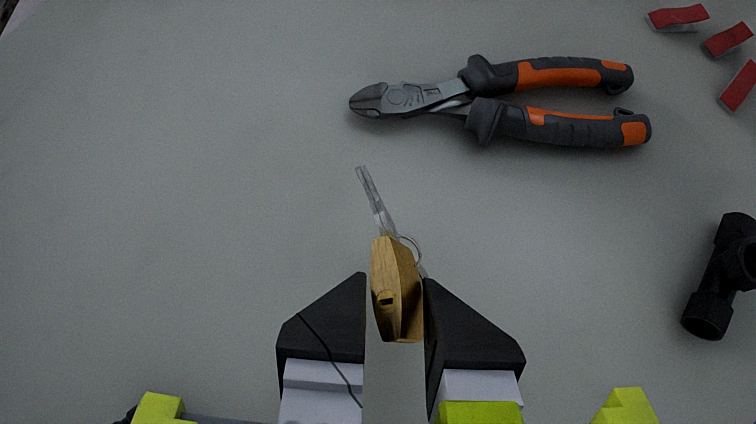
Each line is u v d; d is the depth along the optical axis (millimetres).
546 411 226
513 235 253
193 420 109
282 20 274
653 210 276
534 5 316
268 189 237
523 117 255
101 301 198
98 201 214
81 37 244
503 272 246
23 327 181
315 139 251
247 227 228
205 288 214
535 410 225
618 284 255
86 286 199
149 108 238
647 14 339
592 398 232
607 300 251
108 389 185
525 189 264
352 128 257
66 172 214
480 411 113
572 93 294
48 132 219
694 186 288
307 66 266
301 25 275
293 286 223
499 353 136
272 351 211
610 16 328
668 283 262
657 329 251
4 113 214
